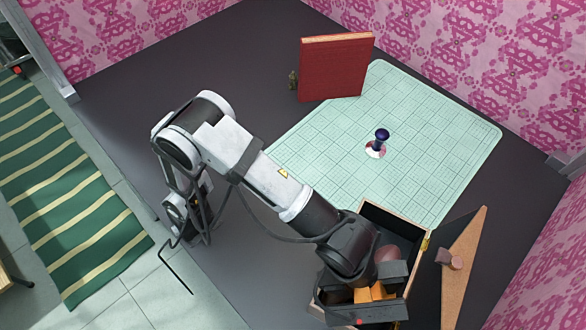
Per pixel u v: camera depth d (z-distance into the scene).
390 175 0.885
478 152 0.936
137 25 1.057
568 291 0.508
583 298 0.461
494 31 0.862
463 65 0.979
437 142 0.950
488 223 0.822
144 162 0.883
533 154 0.942
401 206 0.837
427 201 0.847
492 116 1.004
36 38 0.838
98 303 1.530
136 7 1.017
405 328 0.584
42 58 0.887
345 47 0.875
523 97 0.904
